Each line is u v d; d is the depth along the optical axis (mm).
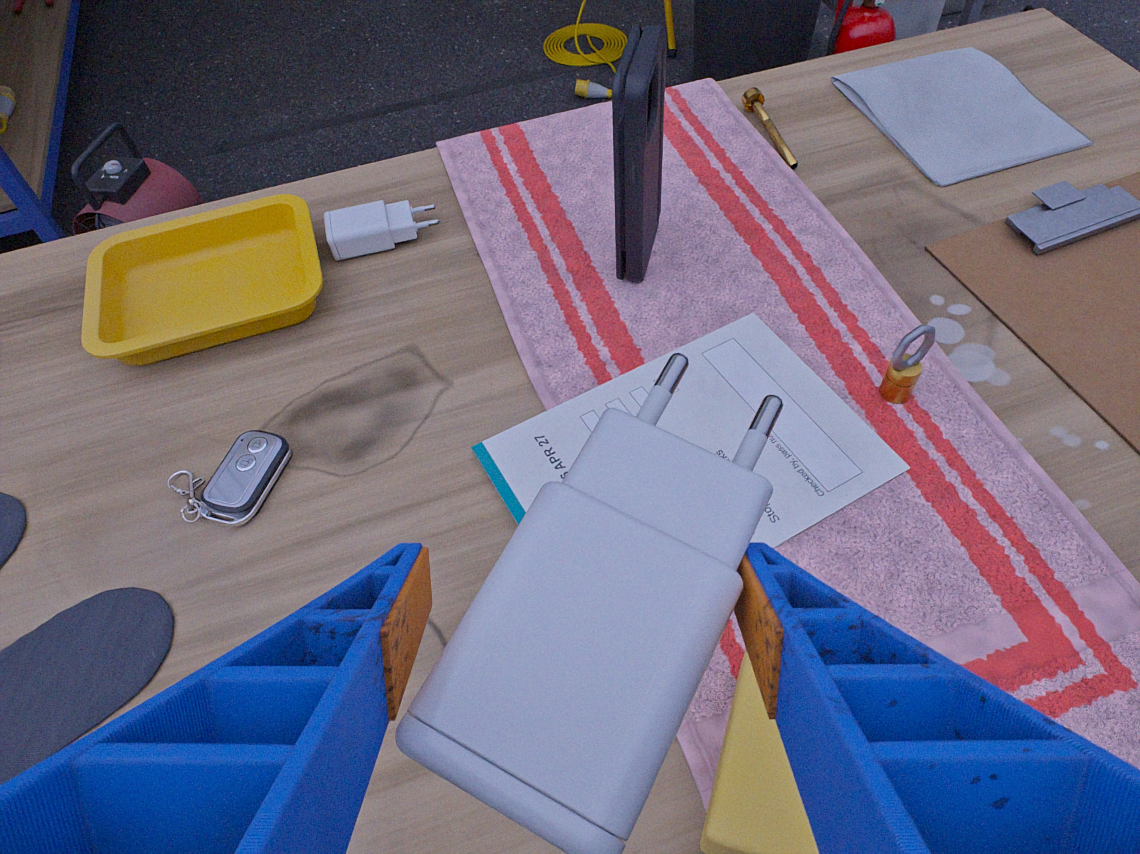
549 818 101
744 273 546
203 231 577
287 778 73
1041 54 708
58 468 480
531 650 111
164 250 577
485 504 450
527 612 113
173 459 480
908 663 98
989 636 384
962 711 90
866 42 1745
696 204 594
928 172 605
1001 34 731
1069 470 444
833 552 416
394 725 378
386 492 458
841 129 651
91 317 516
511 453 462
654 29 454
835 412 468
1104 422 463
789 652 100
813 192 603
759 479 127
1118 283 526
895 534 420
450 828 349
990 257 547
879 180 609
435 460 470
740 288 537
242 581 428
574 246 572
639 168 462
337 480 465
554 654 111
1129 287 523
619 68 430
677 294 537
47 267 596
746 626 121
